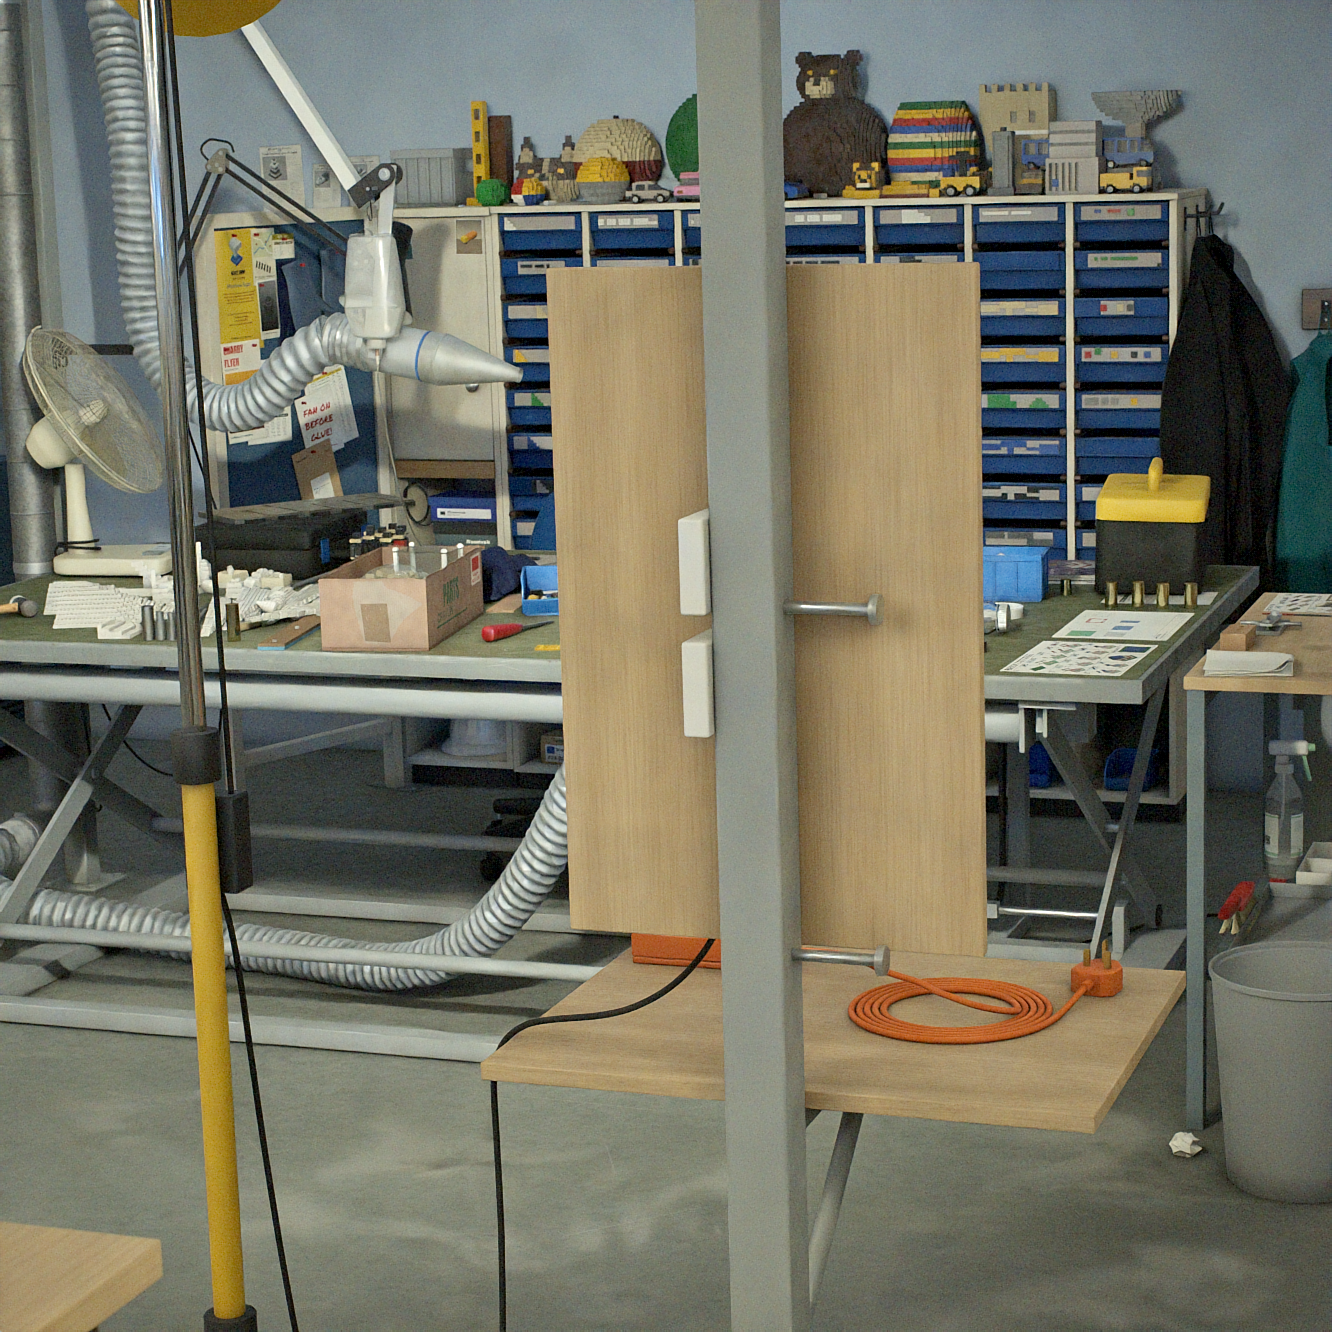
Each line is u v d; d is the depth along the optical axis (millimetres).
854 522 2611
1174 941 6094
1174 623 5471
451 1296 4474
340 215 7567
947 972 3089
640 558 2687
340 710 5543
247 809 2953
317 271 7535
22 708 8685
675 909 2738
